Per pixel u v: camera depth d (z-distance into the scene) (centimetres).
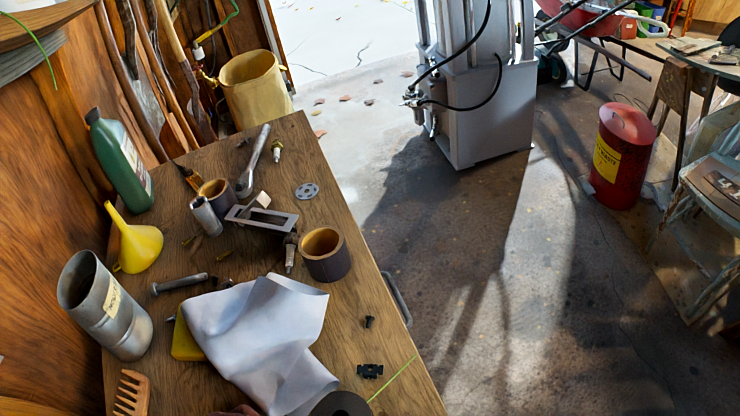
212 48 214.1
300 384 37.3
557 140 183.2
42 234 47.6
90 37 82.0
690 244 117.2
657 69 228.7
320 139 217.3
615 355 99.7
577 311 117.7
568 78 225.6
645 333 100.0
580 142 179.1
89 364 47.9
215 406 38.1
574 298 121.7
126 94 75.5
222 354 39.3
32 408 26.4
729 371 80.4
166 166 76.2
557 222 147.5
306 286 45.5
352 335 43.0
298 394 36.5
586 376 98.7
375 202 174.6
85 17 77.3
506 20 139.7
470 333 122.6
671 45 117.4
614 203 142.2
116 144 56.6
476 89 153.2
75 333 48.1
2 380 30.1
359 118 225.7
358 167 194.0
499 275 136.4
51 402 34.7
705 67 100.6
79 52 74.2
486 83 152.3
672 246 120.7
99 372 50.0
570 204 152.5
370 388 38.0
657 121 180.7
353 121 224.5
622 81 217.3
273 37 223.2
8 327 33.0
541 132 189.7
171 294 51.3
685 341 90.5
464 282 137.4
